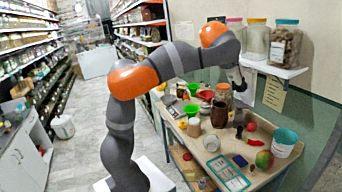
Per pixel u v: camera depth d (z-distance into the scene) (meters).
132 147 0.819
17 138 1.448
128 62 0.612
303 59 0.642
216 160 0.842
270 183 0.991
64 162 2.103
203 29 0.589
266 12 0.766
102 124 2.895
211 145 0.885
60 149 2.374
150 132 2.497
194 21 1.483
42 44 4.265
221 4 1.080
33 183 1.438
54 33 4.806
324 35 0.516
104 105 3.580
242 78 0.717
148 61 0.558
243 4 0.897
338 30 0.455
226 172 0.757
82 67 5.368
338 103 0.513
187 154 1.618
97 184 1.014
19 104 1.881
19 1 2.710
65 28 6.650
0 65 1.883
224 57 0.541
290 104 0.767
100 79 5.362
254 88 1.010
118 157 0.734
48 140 2.237
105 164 0.743
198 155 0.910
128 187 0.847
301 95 0.692
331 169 1.212
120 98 0.566
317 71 0.586
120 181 0.827
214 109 1.047
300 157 0.739
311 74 0.618
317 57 0.572
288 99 0.774
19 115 1.779
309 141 0.677
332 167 1.225
